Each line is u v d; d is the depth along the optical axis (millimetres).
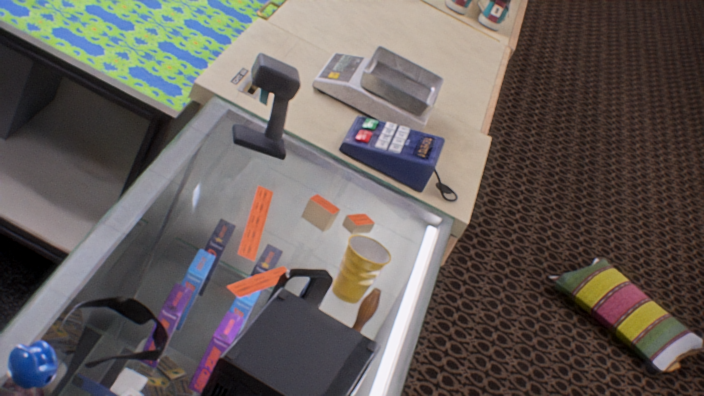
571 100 6718
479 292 4445
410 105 2755
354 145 2560
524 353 4221
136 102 2955
